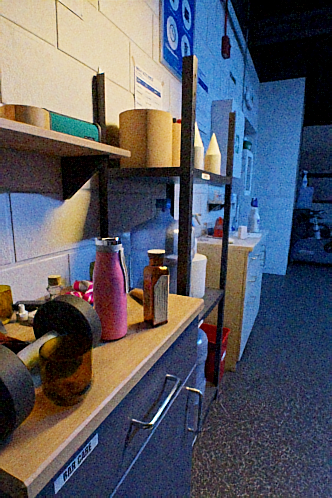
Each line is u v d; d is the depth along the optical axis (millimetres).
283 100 4048
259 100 4178
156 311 674
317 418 1581
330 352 2268
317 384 1875
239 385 1863
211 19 1991
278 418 1582
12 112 575
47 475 333
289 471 1268
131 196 1287
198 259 1415
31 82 762
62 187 914
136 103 1237
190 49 1680
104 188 1057
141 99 1269
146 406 601
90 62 956
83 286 895
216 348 1696
